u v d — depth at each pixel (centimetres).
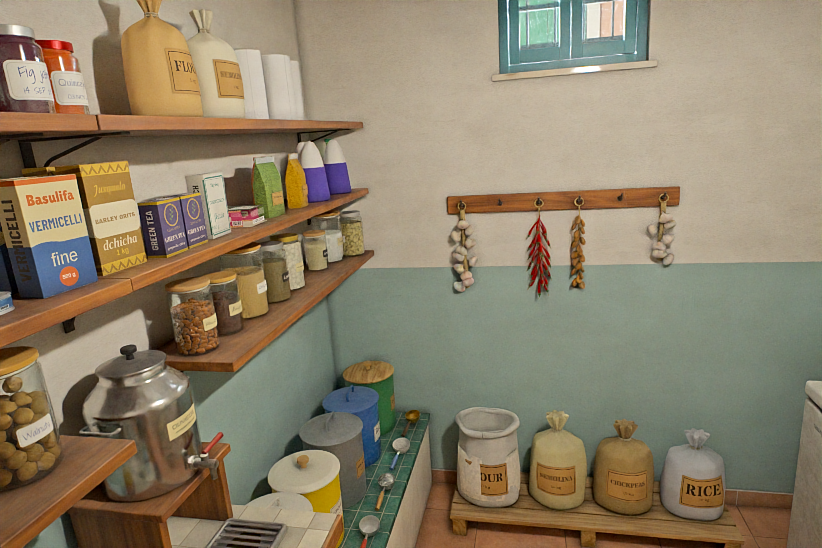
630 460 233.3
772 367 237.1
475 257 247.9
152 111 124.8
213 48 143.8
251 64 168.0
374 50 237.9
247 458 195.4
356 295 270.3
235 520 137.4
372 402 233.2
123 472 114.0
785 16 203.3
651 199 227.7
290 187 190.5
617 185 231.2
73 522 118.9
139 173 143.4
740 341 237.1
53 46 102.4
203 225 133.1
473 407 262.3
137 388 114.5
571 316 250.0
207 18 147.1
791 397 238.7
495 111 233.8
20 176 109.9
